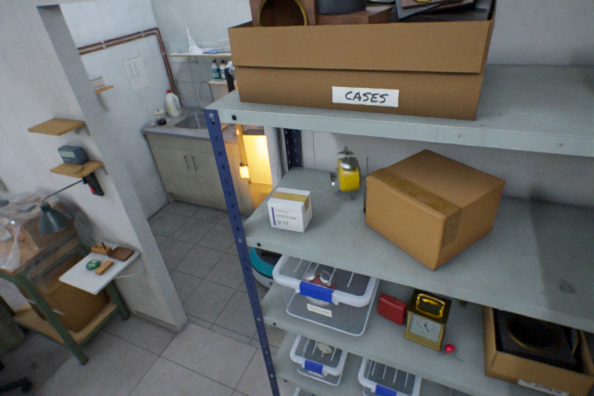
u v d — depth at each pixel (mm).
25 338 2563
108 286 2420
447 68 535
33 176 2127
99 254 2074
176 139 3332
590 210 893
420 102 591
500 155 937
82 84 1569
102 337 2509
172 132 3272
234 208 884
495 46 812
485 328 977
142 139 3460
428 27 524
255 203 2429
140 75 3320
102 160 1727
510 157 929
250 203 3382
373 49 572
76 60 1528
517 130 526
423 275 766
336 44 595
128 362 2325
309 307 1036
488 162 959
